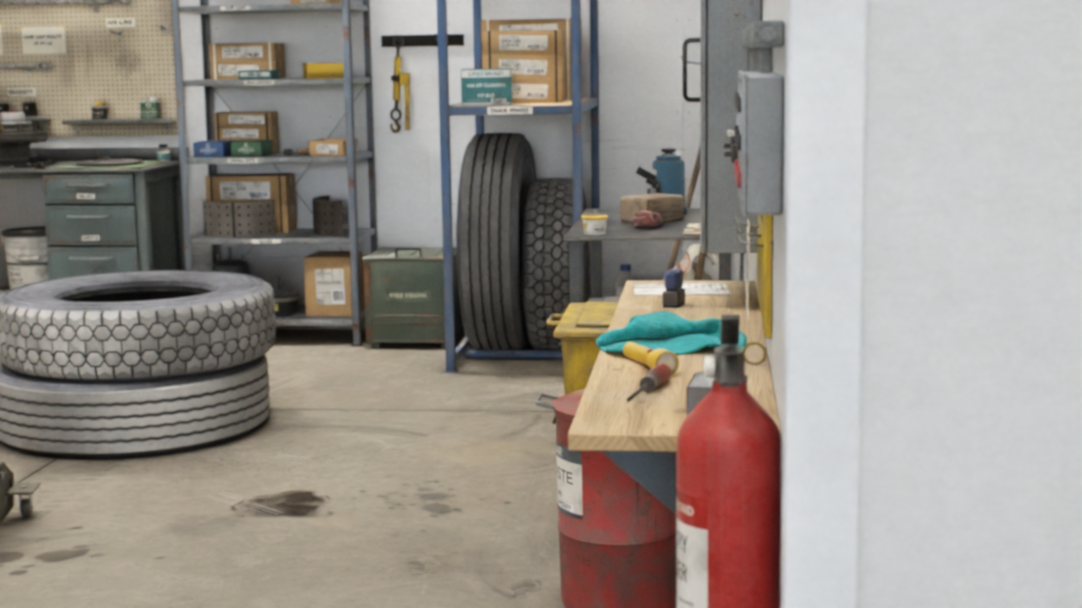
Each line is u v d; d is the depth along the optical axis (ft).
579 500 13.077
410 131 26.762
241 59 26.149
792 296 5.082
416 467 18.135
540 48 23.808
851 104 4.966
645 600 13.125
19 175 25.431
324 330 27.286
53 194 25.340
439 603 13.635
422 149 26.788
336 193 27.071
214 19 26.826
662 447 7.239
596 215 17.630
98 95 27.167
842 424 5.130
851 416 5.122
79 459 18.750
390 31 26.531
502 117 26.553
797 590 5.234
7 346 19.072
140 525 16.059
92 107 26.942
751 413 6.264
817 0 4.927
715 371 6.334
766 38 6.899
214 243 25.762
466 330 24.054
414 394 22.032
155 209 26.177
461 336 26.495
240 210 25.771
